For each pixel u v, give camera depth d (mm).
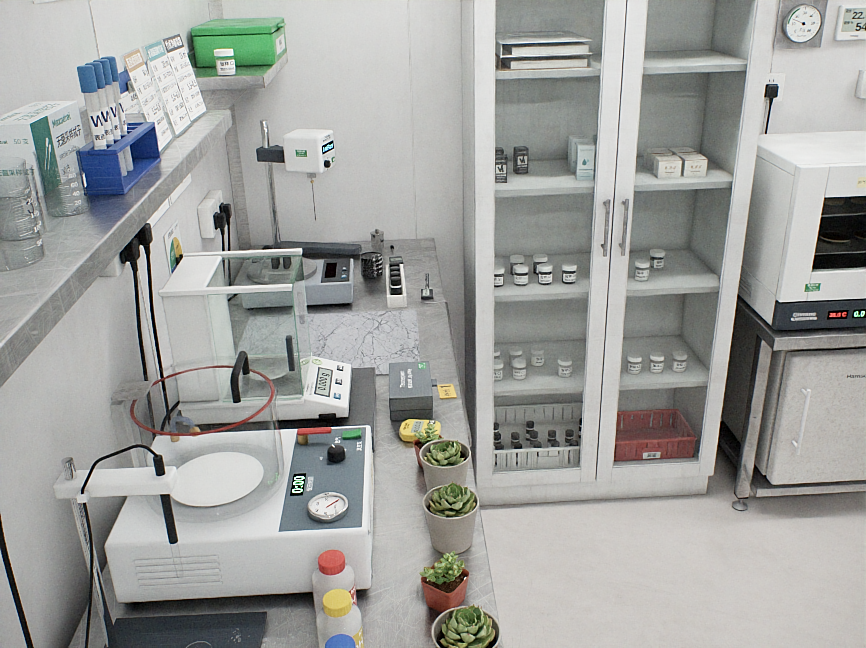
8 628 1080
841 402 2528
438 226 2797
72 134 1133
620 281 2477
